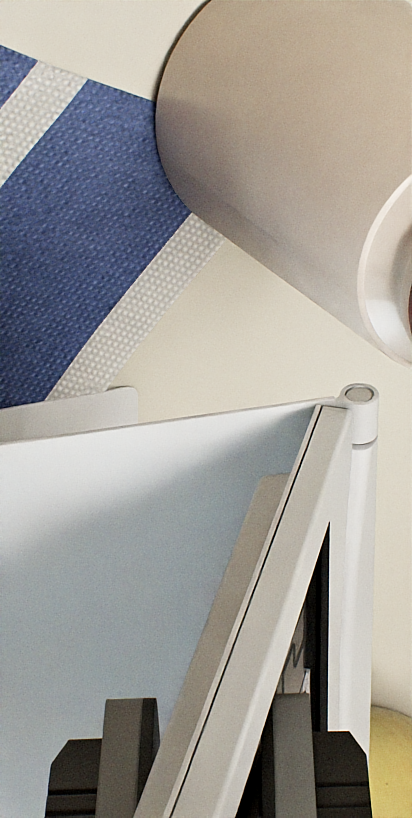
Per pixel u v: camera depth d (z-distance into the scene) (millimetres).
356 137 368
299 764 262
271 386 469
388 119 367
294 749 265
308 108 380
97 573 317
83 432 301
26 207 424
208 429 305
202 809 241
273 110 386
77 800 265
